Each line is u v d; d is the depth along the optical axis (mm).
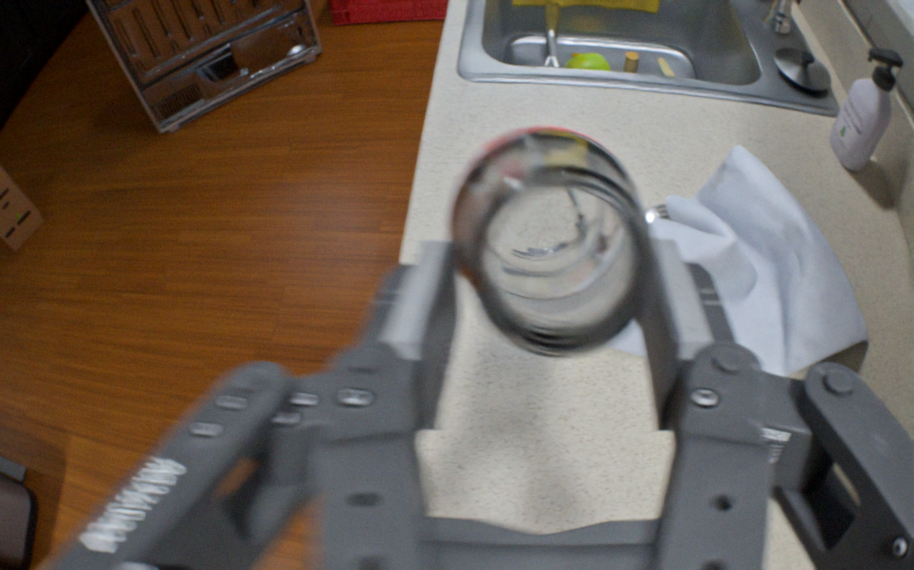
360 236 1727
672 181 603
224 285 1679
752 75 725
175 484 71
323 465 67
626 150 630
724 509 58
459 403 499
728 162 526
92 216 1896
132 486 70
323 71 2155
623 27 1004
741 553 50
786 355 478
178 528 67
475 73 708
